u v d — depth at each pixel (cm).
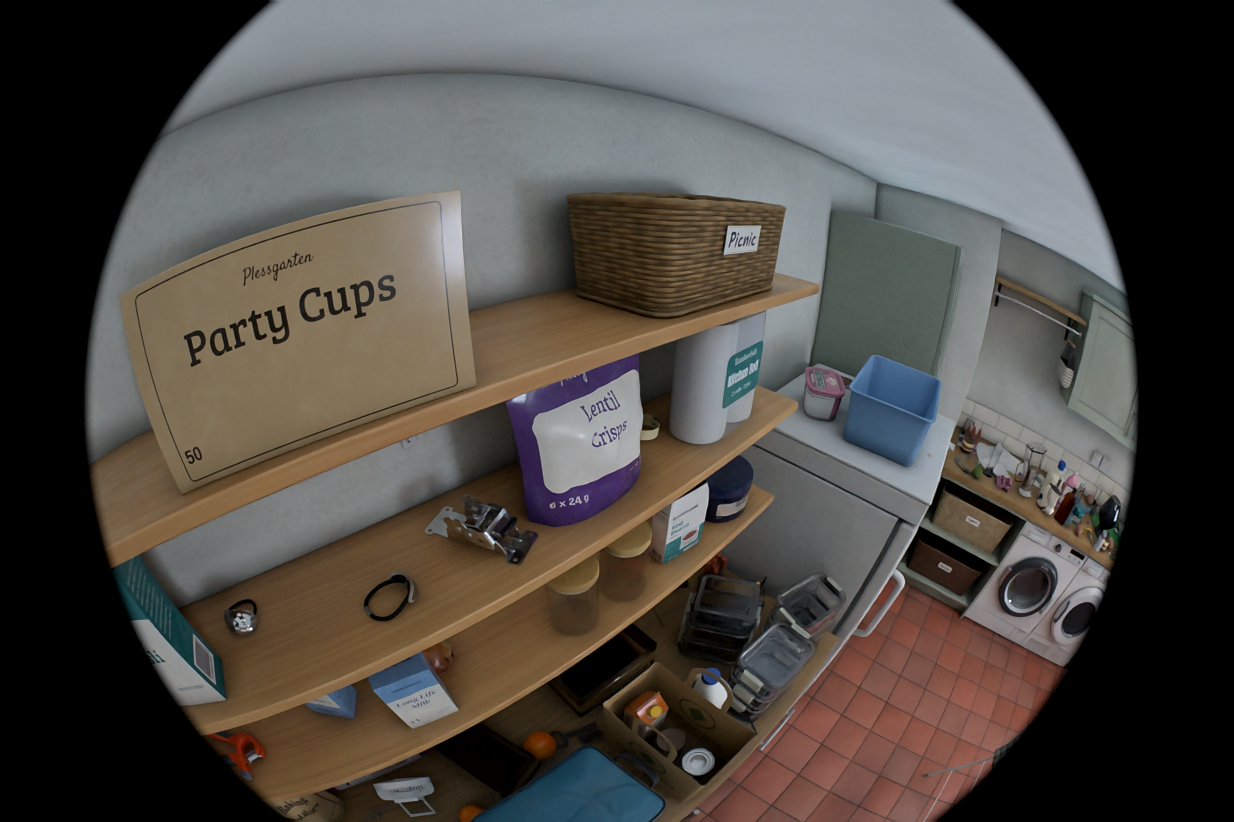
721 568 127.8
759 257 64.7
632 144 65.5
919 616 191.0
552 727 86.5
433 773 69.3
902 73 25.9
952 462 180.5
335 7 14.7
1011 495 150.5
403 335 31.4
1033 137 21.6
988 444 193.3
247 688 28.5
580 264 60.1
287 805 36.1
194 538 35.9
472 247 54.9
